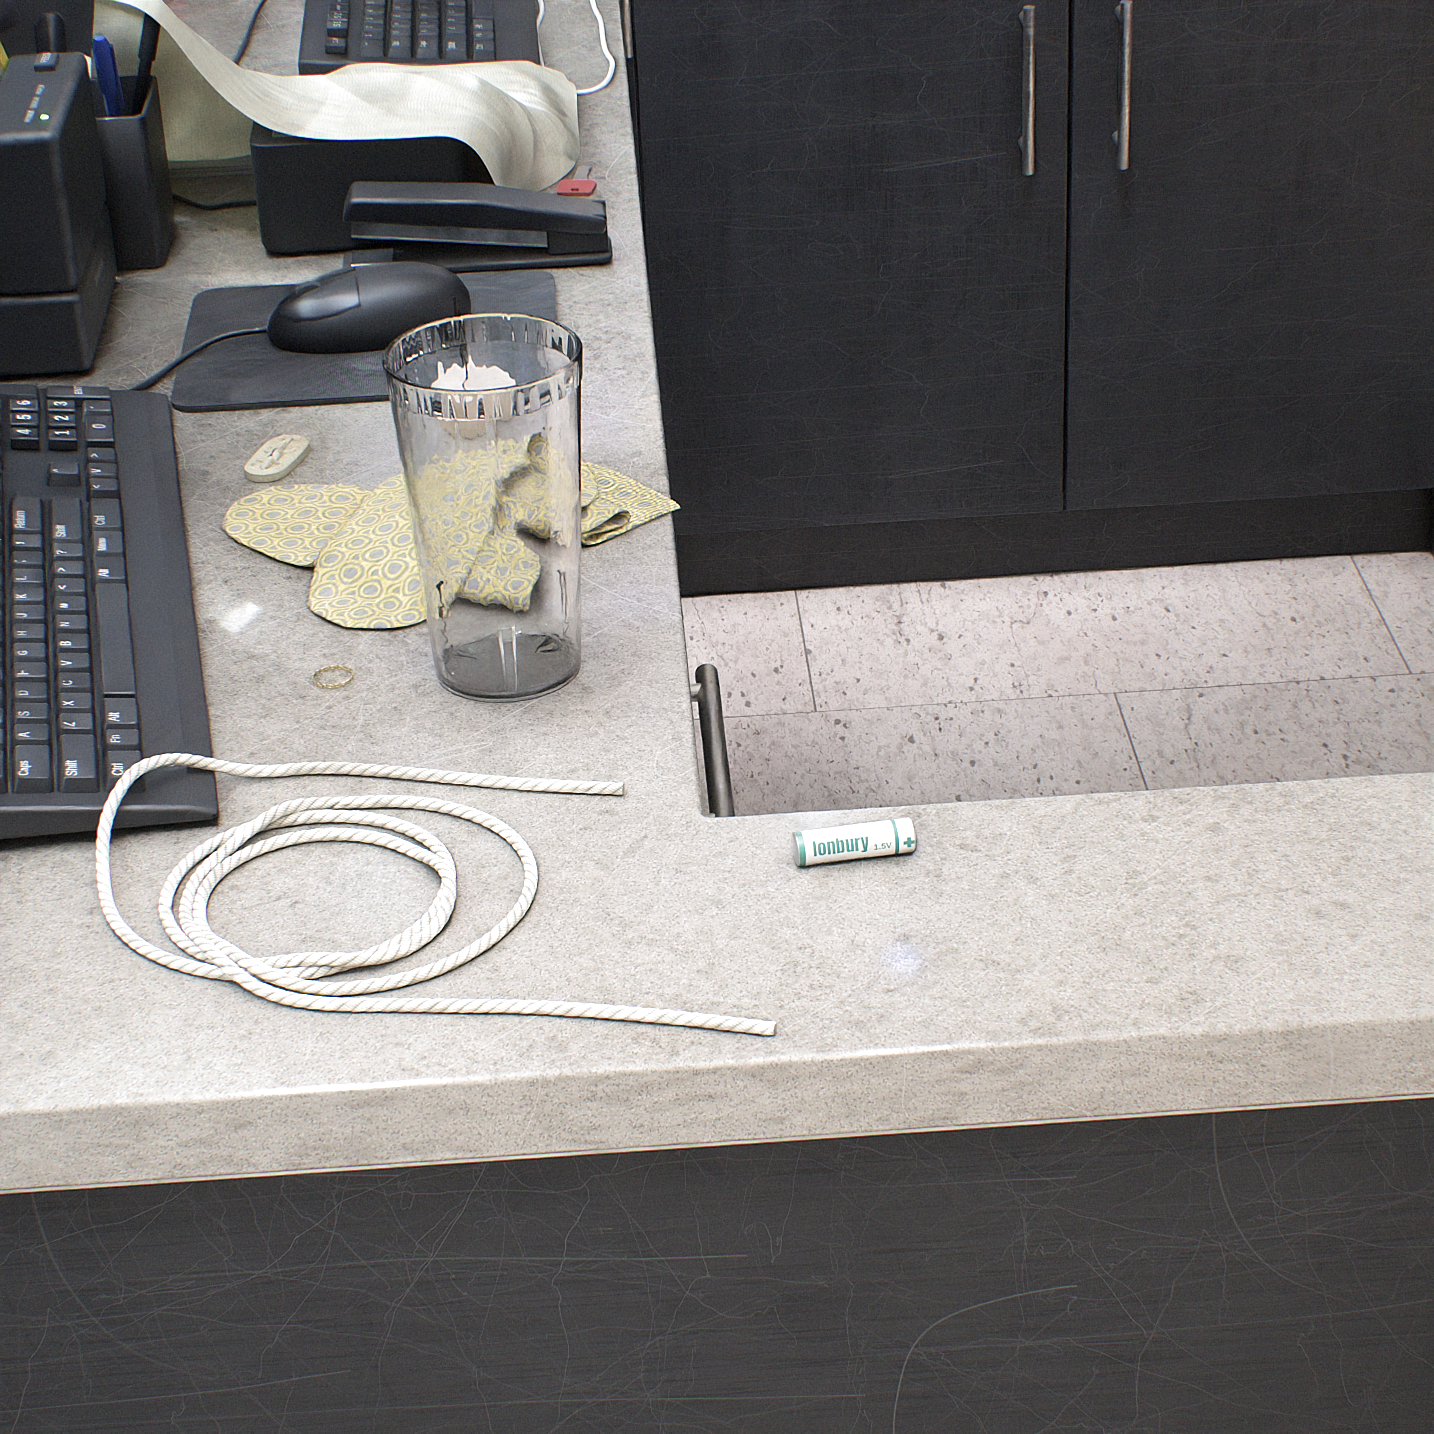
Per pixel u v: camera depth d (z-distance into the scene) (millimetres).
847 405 3318
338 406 1727
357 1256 1239
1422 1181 1251
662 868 1308
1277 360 3321
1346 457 3380
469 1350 1266
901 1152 1230
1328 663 3294
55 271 1742
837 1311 1267
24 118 1726
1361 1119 1235
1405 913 1258
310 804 1349
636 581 1533
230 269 1909
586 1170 1225
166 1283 1241
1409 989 1213
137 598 1506
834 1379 1284
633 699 1432
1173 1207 1251
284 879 1313
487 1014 1223
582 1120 1199
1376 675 3269
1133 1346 1284
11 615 1470
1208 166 3211
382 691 1448
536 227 1876
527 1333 1263
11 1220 1221
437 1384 1273
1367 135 3205
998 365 3305
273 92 1946
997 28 3129
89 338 1771
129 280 1900
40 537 1538
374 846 1332
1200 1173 1243
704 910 1280
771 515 3375
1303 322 3301
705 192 3194
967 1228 1250
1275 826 1318
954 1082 1200
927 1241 1252
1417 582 3442
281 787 1377
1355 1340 1289
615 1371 1275
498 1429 1287
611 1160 1224
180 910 1287
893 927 1264
